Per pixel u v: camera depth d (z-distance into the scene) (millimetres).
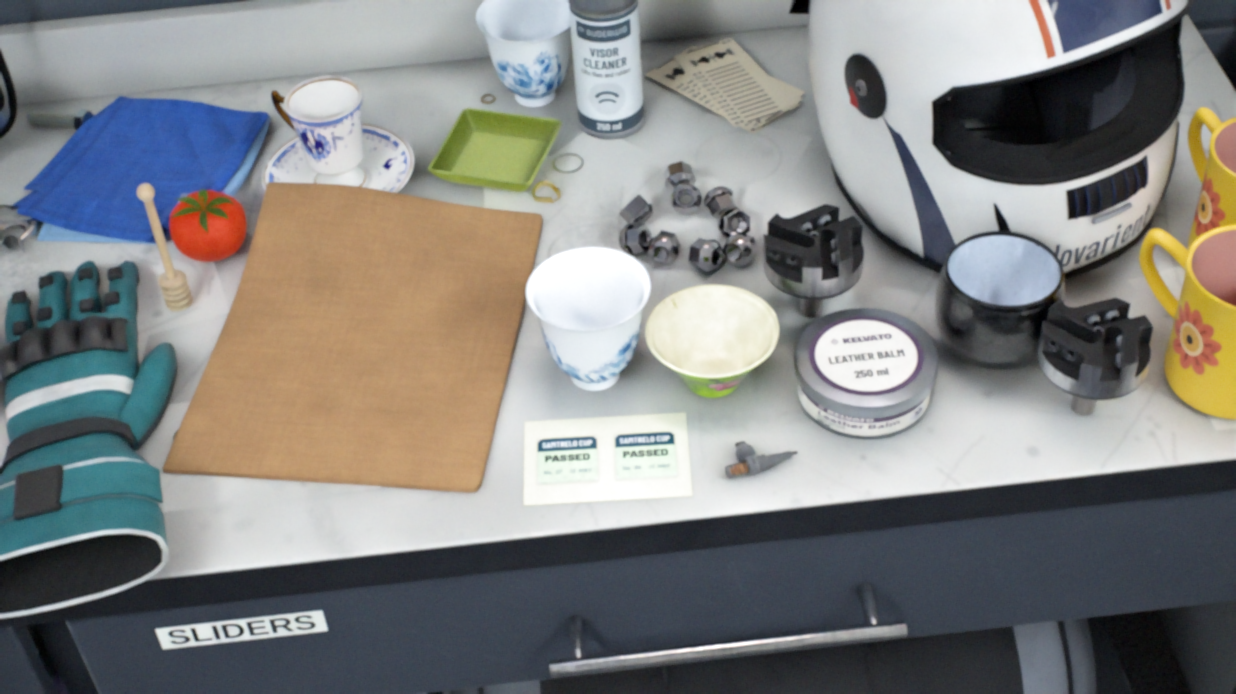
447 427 1135
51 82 1431
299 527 1083
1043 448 1099
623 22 1292
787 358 1171
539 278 1130
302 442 1131
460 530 1074
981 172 1131
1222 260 1109
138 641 1112
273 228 1274
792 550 1115
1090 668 1532
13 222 1310
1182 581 1183
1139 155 1162
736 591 1139
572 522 1074
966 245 1145
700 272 1241
